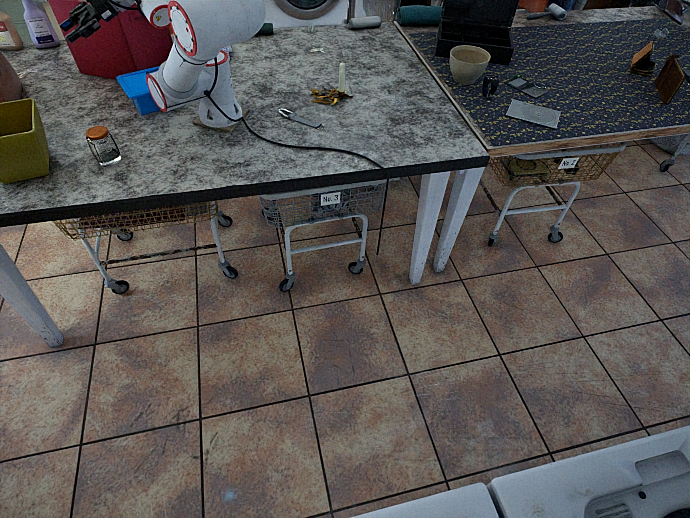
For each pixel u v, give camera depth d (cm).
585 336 211.8
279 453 170.6
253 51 193.1
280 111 161.3
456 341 206.5
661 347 209.4
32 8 175.4
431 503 79.6
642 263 244.1
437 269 231.9
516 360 201.5
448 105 171.0
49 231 239.7
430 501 79.8
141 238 239.5
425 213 187.7
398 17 217.8
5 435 170.4
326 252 238.9
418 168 147.0
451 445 175.5
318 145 150.3
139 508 156.4
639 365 202.6
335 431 177.0
